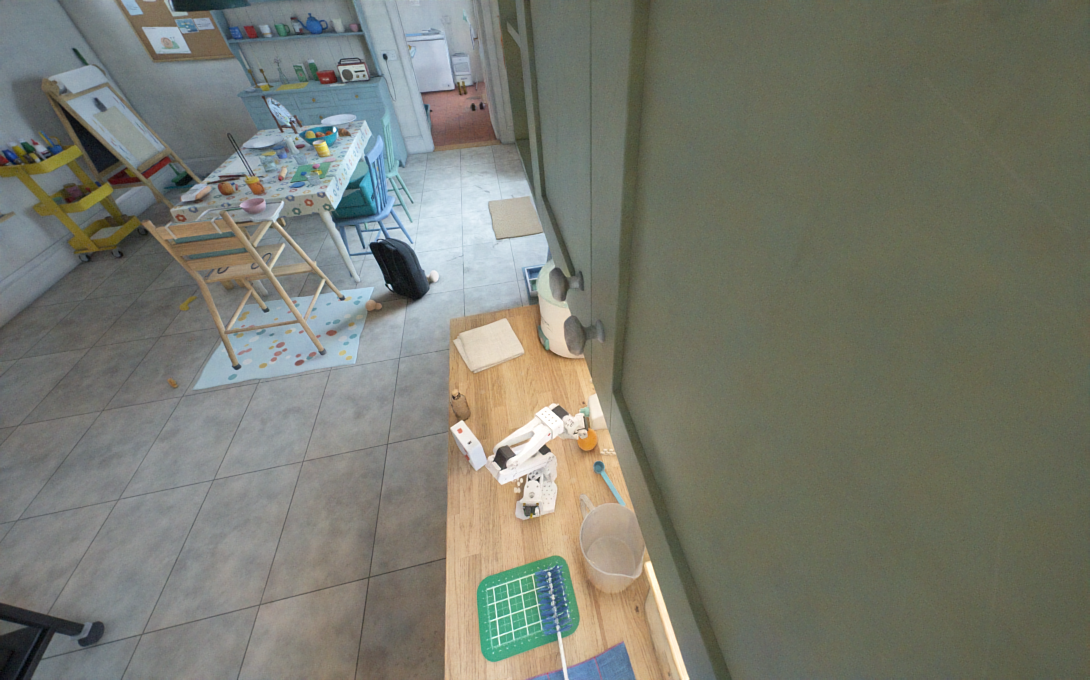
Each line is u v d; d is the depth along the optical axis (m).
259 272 2.190
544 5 0.388
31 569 1.643
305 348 2.537
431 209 3.897
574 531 0.835
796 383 0.117
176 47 3.928
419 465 1.930
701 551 0.218
